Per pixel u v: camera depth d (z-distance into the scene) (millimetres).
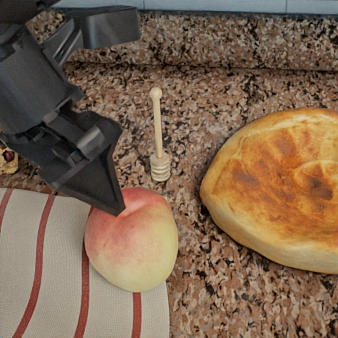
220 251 506
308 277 480
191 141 648
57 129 367
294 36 758
